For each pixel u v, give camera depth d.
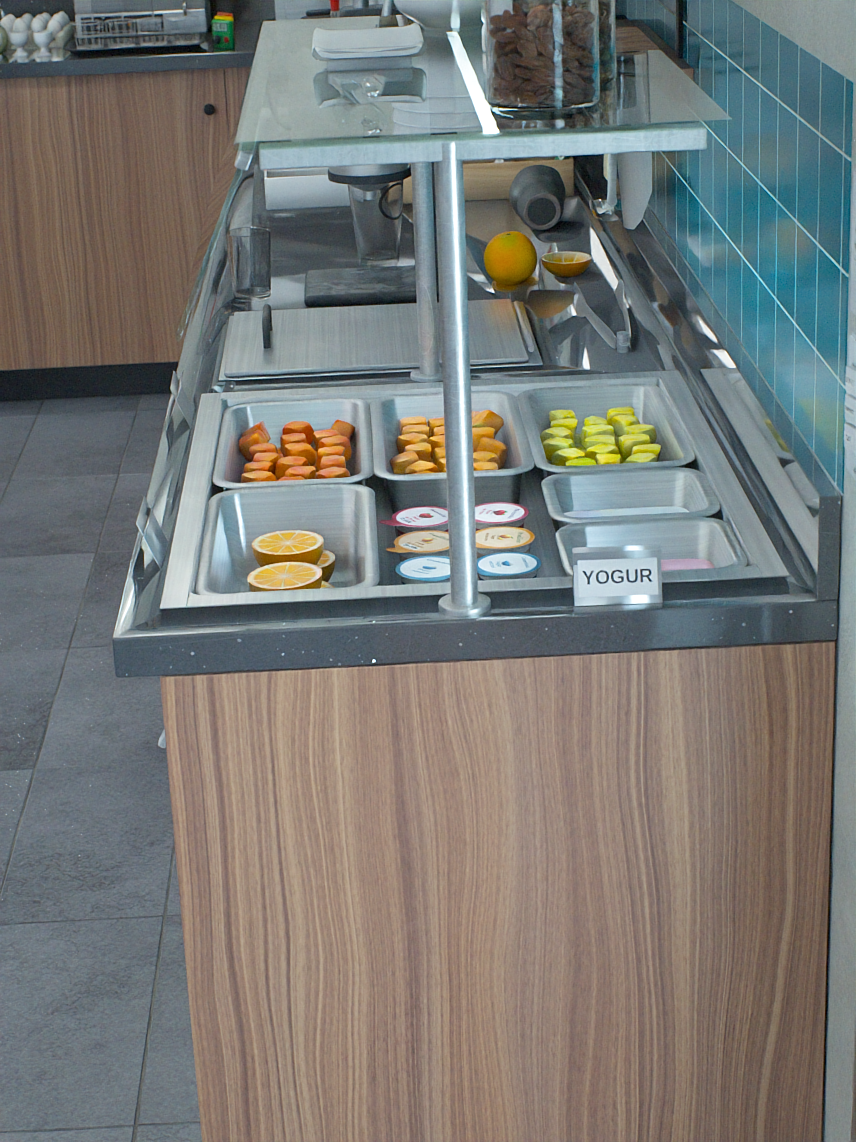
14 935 3.380
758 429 2.299
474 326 2.978
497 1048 2.190
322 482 2.428
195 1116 2.917
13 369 6.028
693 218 2.801
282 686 2.047
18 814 3.761
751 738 2.085
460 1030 2.182
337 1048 2.183
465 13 2.462
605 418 2.737
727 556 2.187
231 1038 2.174
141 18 5.887
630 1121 2.226
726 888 2.139
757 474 2.319
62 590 4.745
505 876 2.125
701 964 2.167
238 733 2.061
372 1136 2.220
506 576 2.219
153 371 6.108
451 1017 2.176
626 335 2.854
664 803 2.105
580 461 2.515
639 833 2.115
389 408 2.720
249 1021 2.168
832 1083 2.194
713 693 2.067
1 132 5.806
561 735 2.076
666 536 2.268
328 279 3.228
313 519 2.416
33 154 5.830
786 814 2.114
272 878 2.115
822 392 2.065
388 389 2.738
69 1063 3.046
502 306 3.073
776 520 2.223
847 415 1.912
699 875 2.133
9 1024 3.144
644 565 2.048
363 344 2.913
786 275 2.210
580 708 2.067
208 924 2.129
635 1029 2.189
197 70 5.772
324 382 2.786
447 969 2.157
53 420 5.934
